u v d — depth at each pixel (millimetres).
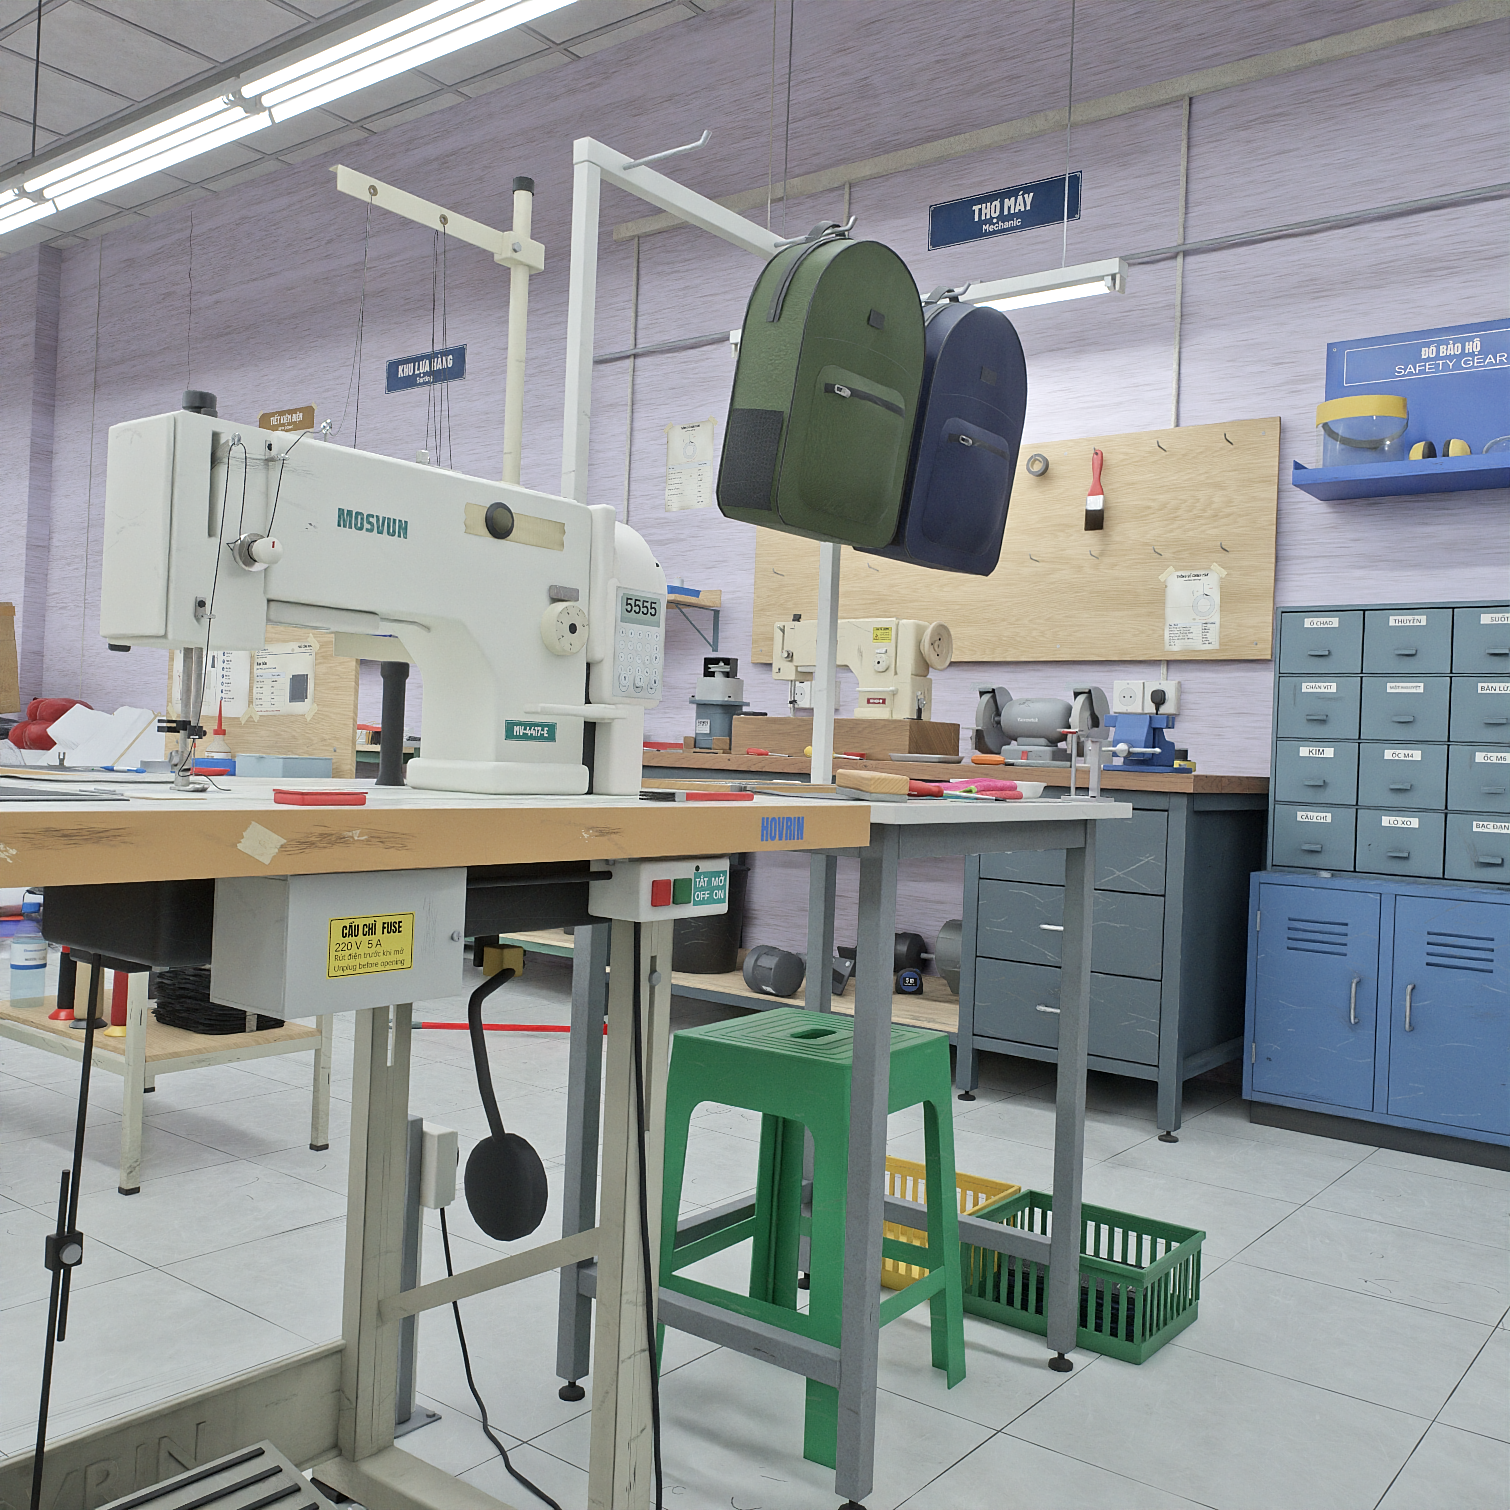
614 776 1325
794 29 4654
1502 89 3364
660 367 4966
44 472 7574
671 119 4971
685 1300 1659
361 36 3445
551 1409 1726
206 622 1019
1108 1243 2179
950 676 4223
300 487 1070
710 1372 1847
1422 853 3120
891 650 3796
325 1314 1982
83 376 7430
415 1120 1673
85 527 7368
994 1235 1958
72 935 1023
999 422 2258
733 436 1902
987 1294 2060
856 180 4472
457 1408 1719
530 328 5374
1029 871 3299
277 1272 2130
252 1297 2031
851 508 1968
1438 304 3435
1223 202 3765
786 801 1412
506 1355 1874
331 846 907
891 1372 1870
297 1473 1337
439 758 1271
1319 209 3613
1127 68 3942
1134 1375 1891
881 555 2219
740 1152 2869
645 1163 1273
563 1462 1600
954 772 3405
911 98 4370
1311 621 3279
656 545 4951
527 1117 3071
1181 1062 3095
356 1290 1488
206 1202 2432
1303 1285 2250
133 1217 2343
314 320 6211
